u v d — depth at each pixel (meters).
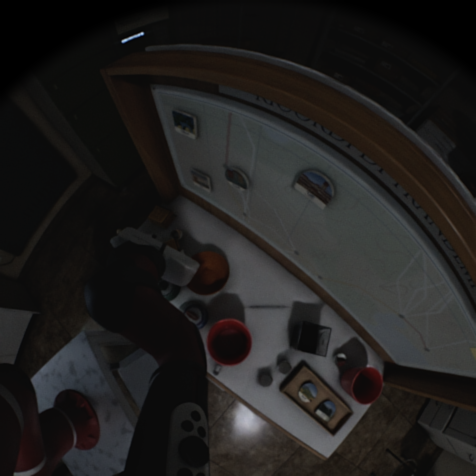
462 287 0.189
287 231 0.412
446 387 0.364
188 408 0.215
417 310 0.309
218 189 0.416
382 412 1.548
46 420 0.361
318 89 0.098
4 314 0.894
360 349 0.616
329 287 0.501
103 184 1.322
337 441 0.618
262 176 0.297
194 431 0.199
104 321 0.246
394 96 0.847
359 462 1.546
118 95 0.144
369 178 0.178
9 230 0.770
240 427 1.461
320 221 0.316
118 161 1.034
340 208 0.258
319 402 0.604
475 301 0.183
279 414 0.601
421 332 0.346
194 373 0.270
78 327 1.352
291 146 0.203
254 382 0.594
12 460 0.101
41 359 1.320
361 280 0.378
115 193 1.339
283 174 0.265
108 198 1.335
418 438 1.598
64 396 0.493
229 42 0.408
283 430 0.603
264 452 1.479
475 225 0.113
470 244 0.112
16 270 1.117
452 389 0.344
